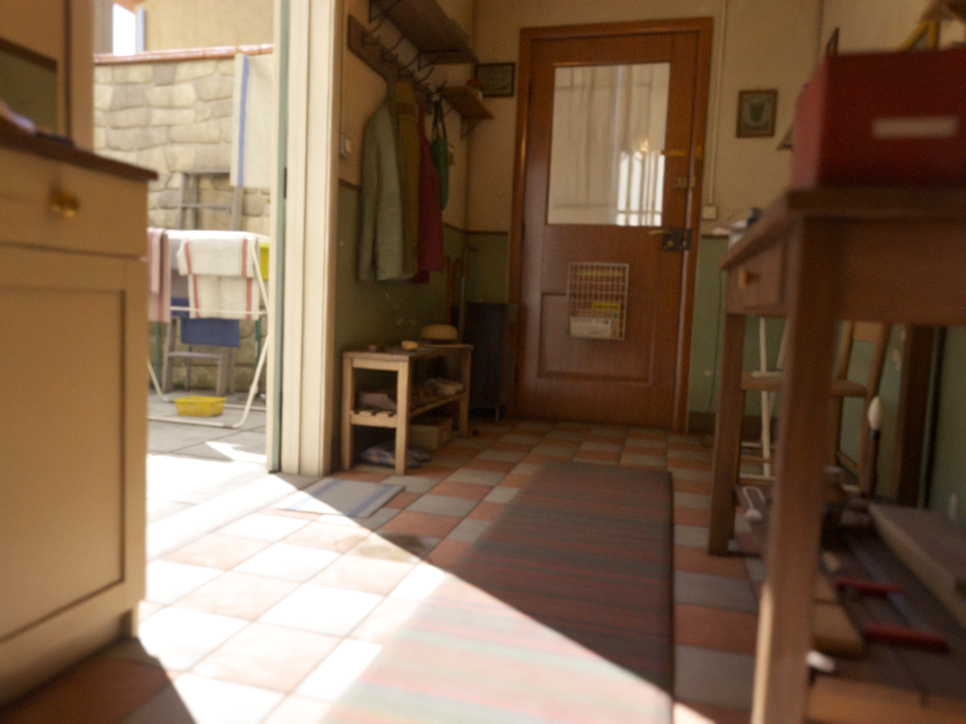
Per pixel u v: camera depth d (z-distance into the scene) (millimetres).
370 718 1043
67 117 1352
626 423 3850
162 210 4542
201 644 1254
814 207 793
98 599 1150
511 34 3863
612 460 2963
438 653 1247
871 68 782
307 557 1698
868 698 843
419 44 3044
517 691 1135
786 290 920
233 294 3434
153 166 4530
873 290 818
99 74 4587
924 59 768
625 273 3794
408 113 2858
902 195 769
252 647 1251
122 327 1170
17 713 1028
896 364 2012
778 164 3556
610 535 1948
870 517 1449
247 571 1595
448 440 3226
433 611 1416
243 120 3129
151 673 1152
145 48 10924
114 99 4571
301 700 1093
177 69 4436
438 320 3647
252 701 1085
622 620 1413
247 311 3411
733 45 3572
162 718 1032
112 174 1121
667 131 3688
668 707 1109
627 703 1115
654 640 1334
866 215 802
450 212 3729
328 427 2480
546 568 1680
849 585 1118
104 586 1171
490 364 3681
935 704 824
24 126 997
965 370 1553
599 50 3747
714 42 3594
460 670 1192
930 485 1706
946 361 1660
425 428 3031
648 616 1438
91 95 1391
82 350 1095
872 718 849
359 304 2697
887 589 1104
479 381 3699
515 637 1321
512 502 2233
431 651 1253
